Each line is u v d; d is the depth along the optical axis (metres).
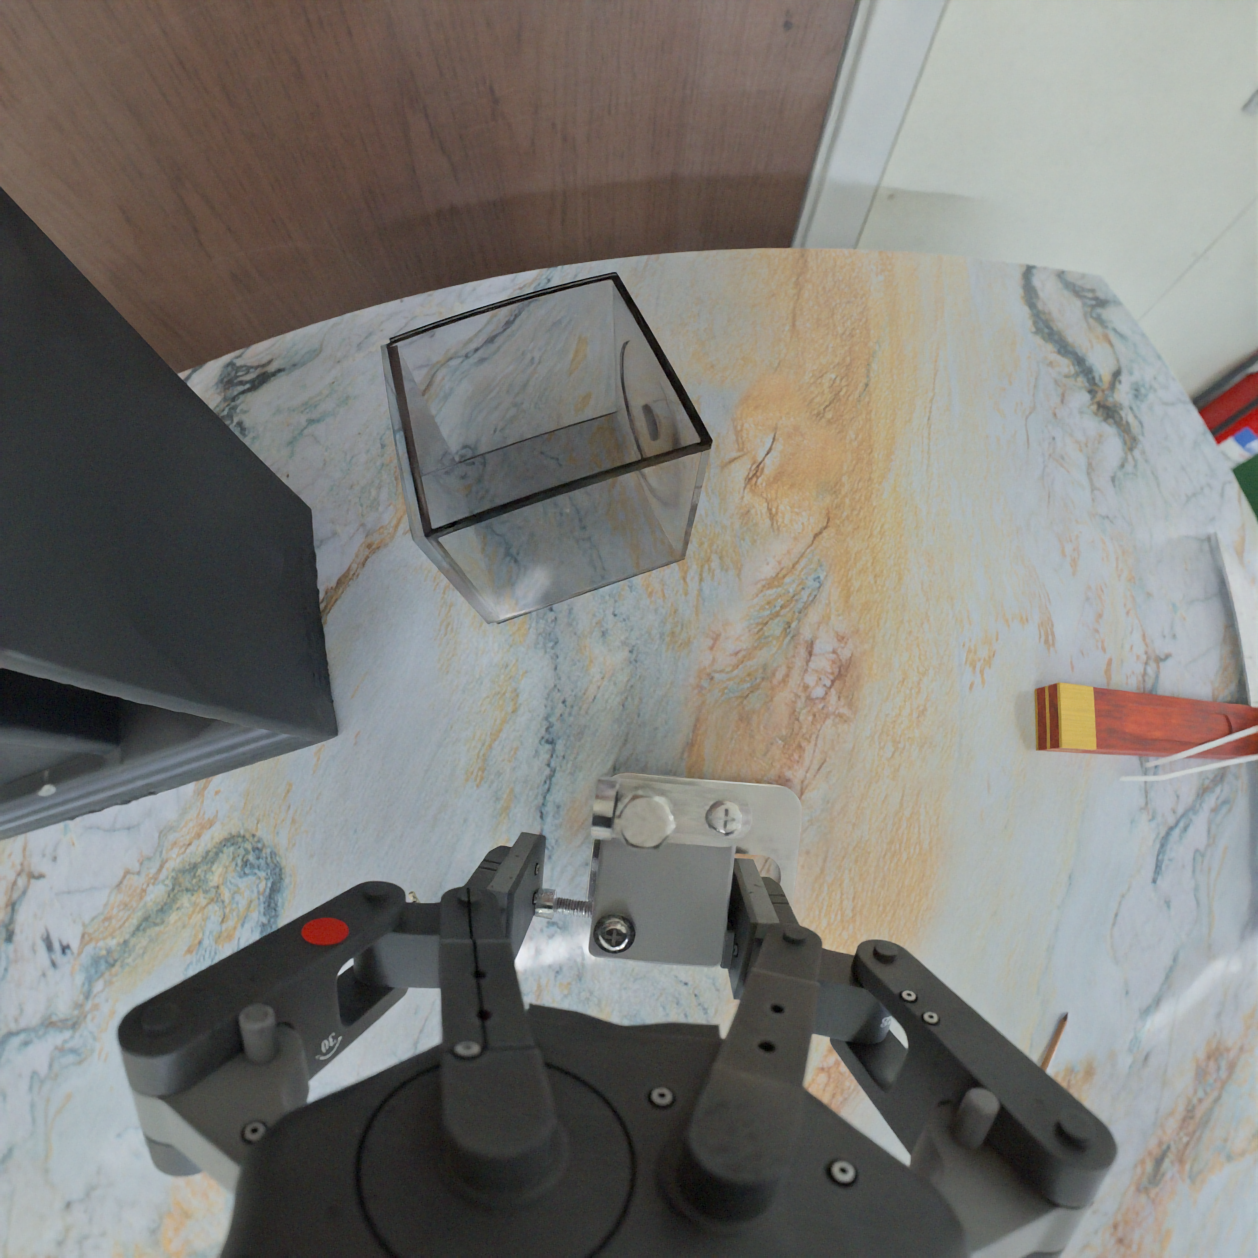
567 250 0.389
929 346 0.244
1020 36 0.213
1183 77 0.218
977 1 0.196
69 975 0.138
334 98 0.221
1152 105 0.245
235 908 0.155
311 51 0.190
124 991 0.139
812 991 0.069
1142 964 0.148
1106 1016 0.142
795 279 0.256
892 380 0.234
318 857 0.164
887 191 0.349
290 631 0.164
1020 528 0.210
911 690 0.187
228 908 0.155
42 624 0.065
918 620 0.195
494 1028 0.056
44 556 0.068
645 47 0.237
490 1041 0.053
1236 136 0.254
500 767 0.177
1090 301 0.273
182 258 0.278
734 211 0.376
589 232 0.376
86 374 0.083
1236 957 0.144
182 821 0.164
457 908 0.091
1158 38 0.195
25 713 0.114
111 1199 0.107
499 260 0.383
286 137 0.232
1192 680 0.187
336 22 0.181
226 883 0.158
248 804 0.168
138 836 0.161
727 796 0.111
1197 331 0.543
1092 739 0.164
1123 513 0.216
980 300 0.261
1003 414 0.231
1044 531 0.210
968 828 0.170
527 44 0.223
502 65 0.233
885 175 0.334
